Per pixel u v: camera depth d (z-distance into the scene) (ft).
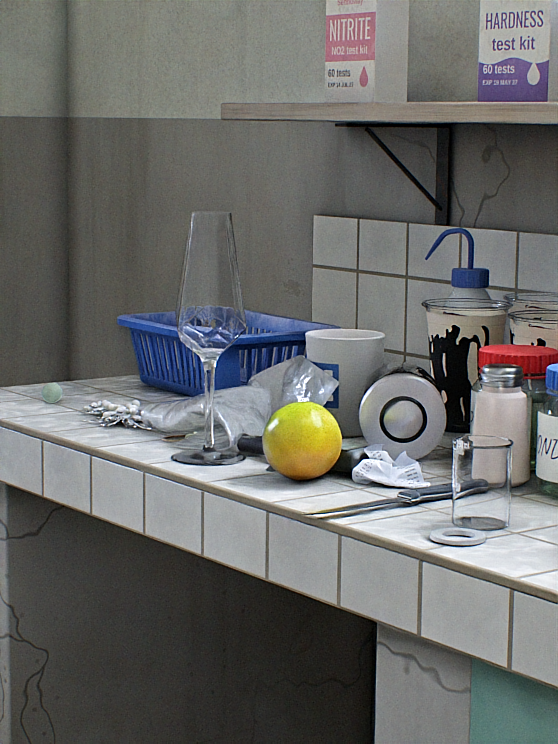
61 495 5.816
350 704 7.614
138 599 6.856
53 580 6.606
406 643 4.613
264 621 7.259
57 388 6.510
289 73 7.831
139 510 5.416
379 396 5.432
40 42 9.313
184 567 6.973
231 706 7.209
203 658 7.089
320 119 6.616
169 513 5.275
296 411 5.079
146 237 8.919
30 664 6.591
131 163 8.980
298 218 7.862
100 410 6.177
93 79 9.222
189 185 8.559
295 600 7.347
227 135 8.262
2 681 6.577
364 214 7.480
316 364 5.853
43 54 9.333
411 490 4.877
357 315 7.521
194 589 7.017
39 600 6.579
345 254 7.555
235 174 8.234
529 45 6.033
